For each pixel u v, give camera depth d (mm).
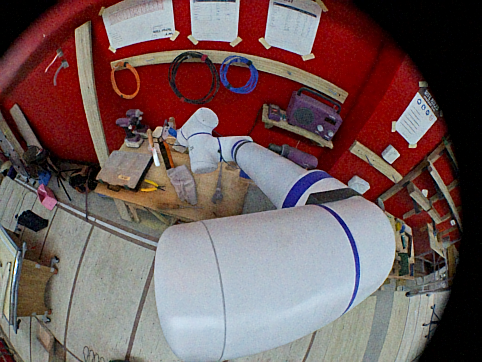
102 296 1372
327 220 109
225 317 80
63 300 1302
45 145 1702
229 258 96
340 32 182
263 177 327
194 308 82
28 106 845
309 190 189
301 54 384
